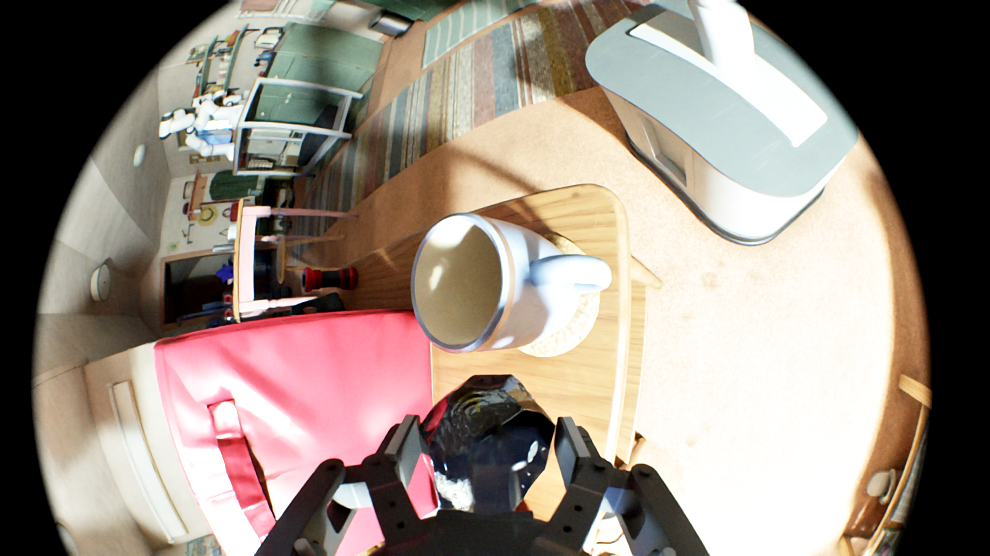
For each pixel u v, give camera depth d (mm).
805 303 291
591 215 169
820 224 196
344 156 1505
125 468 636
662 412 597
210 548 1069
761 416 414
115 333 862
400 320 274
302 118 1430
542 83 542
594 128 517
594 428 204
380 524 67
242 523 159
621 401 191
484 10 480
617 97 262
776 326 361
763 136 124
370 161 1258
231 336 152
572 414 215
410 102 943
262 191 2496
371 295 398
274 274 4246
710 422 511
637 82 214
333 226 1733
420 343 299
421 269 159
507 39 521
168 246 1754
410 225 1103
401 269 332
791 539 317
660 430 606
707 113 170
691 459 553
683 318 523
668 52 141
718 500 501
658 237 515
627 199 536
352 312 237
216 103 710
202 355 134
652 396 609
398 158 1077
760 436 417
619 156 507
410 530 66
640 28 132
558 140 597
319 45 679
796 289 303
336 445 237
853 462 186
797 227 254
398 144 1061
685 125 205
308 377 210
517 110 639
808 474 307
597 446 204
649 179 481
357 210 1432
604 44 202
